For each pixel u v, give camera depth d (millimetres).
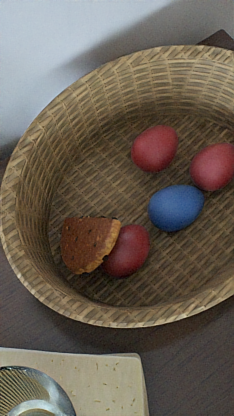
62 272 502
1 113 519
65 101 488
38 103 544
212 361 476
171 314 412
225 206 527
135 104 545
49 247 509
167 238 514
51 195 525
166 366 475
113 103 530
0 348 438
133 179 538
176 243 512
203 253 508
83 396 420
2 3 409
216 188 511
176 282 498
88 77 496
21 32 447
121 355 454
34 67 494
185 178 538
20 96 516
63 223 521
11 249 433
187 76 525
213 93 535
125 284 497
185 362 476
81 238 474
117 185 536
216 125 562
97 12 486
